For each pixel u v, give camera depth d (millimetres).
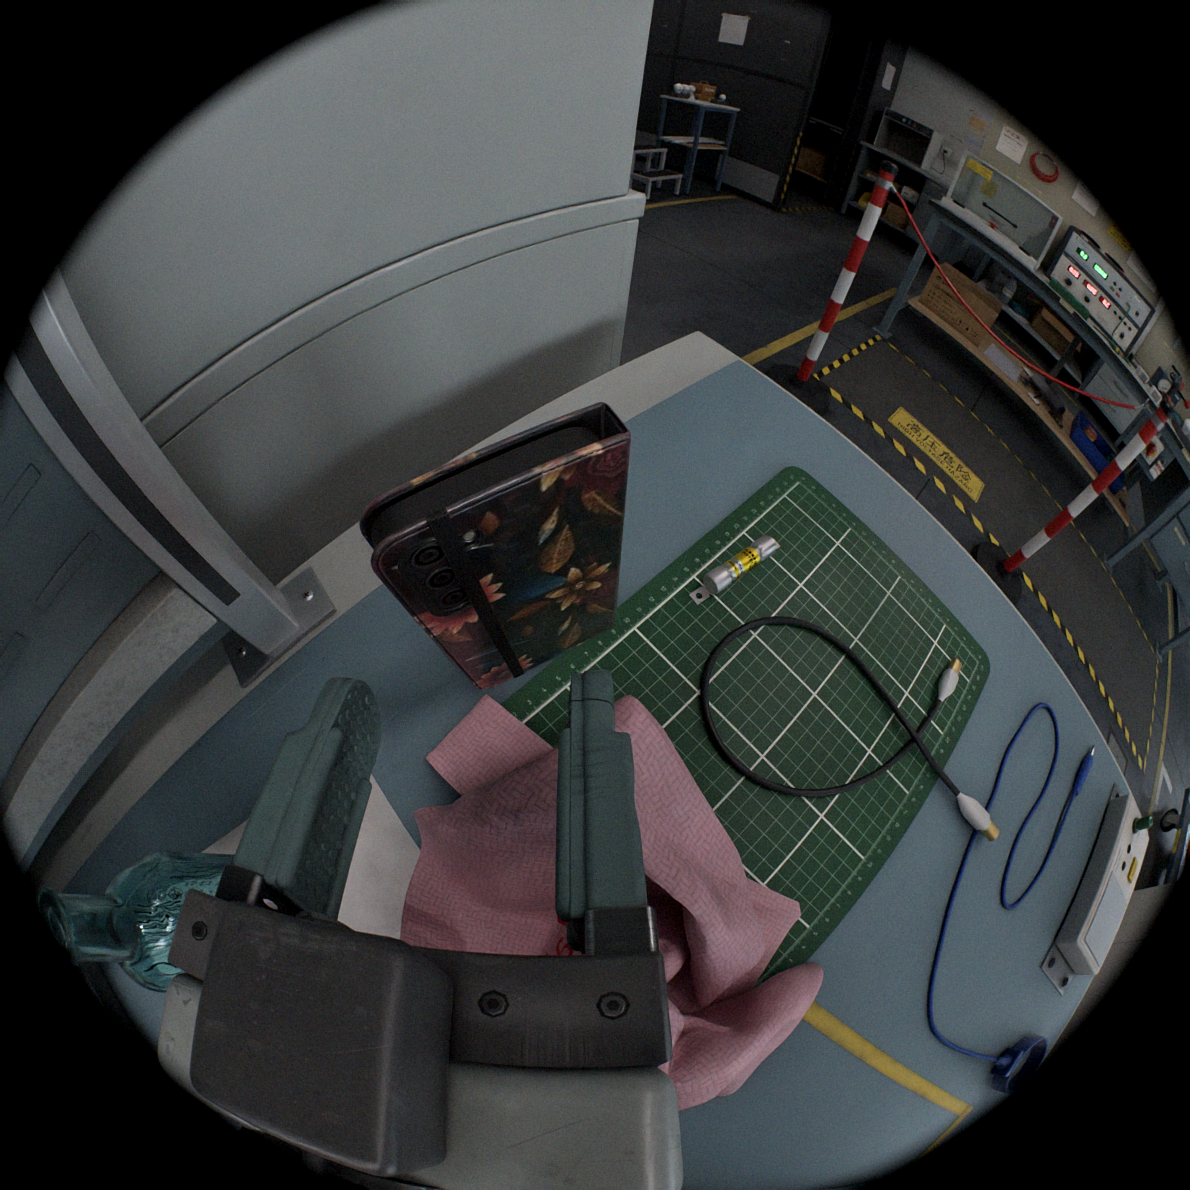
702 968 144
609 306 431
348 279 236
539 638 233
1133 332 849
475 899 207
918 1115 134
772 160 2246
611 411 142
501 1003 55
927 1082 149
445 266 280
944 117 1654
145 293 133
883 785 246
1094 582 1372
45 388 63
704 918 143
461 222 257
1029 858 224
